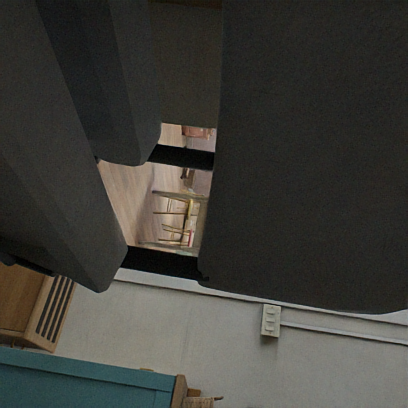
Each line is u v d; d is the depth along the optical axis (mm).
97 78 347
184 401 1414
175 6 449
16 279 1579
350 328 1947
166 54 510
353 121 225
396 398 1796
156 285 2011
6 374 1378
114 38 276
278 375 1829
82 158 214
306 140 246
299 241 338
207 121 608
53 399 1344
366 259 342
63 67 346
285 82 208
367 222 306
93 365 1396
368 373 1846
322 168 266
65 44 322
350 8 164
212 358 1857
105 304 1968
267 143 254
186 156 471
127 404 1344
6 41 137
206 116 599
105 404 1342
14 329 1483
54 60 165
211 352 1871
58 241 239
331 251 341
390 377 1840
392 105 210
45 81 164
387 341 1912
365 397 1794
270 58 196
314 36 180
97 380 1378
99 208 255
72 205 220
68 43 320
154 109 374
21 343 1632
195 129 6396
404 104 208
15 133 157
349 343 1911
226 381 1810
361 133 233
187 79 541
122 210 3620
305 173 273
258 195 301
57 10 295
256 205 311
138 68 313
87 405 1339
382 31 171
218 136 262
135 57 302
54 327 1689
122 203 3585
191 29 472
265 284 383
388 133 229
